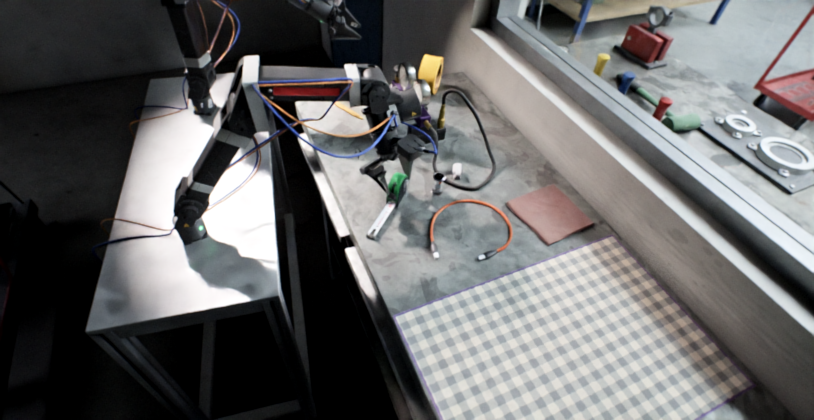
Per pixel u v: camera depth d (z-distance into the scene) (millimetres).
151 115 1288
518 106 1247
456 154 1173
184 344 1671
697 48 3745
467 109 1324
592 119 1067
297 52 3273
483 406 724
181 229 926
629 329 840
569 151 1099
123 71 2891
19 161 2295
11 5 2419
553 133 1137
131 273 915
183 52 1161
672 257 896
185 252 960
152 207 1043
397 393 1335
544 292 886
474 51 1386
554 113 1114
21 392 1515
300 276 1915
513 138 1238
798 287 746
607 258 957
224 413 1511
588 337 823
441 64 1336
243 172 1146
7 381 1443
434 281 889
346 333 1744
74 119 2563
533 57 1223
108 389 1541
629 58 1621
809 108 2911
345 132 1209
